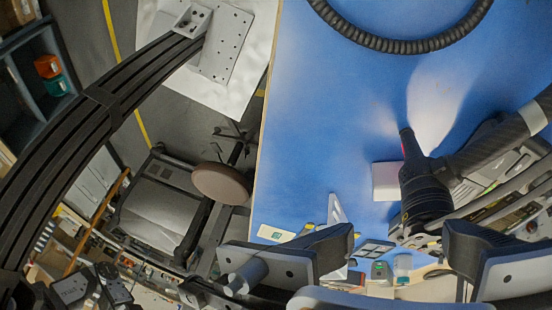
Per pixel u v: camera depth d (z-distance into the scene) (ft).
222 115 4.412
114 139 6.436
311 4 0.485
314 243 0.341
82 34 3.409
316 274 0.234
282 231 1.736
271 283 0.241
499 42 0.382
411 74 0.580
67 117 0.733
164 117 4.907
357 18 0.511
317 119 0.822
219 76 1.834
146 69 1.046
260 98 3.867
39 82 4.147
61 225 5.823
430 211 0.449
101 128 0.845
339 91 0.707
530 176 0.222
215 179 3.327
